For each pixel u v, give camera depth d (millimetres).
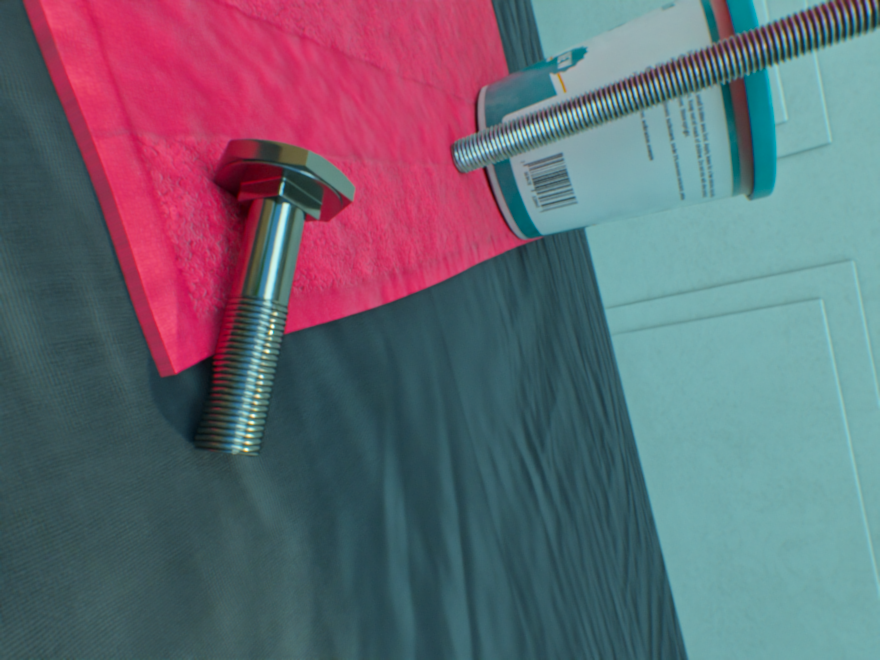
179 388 109
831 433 556
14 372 84
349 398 157
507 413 267
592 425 425
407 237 200
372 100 196
